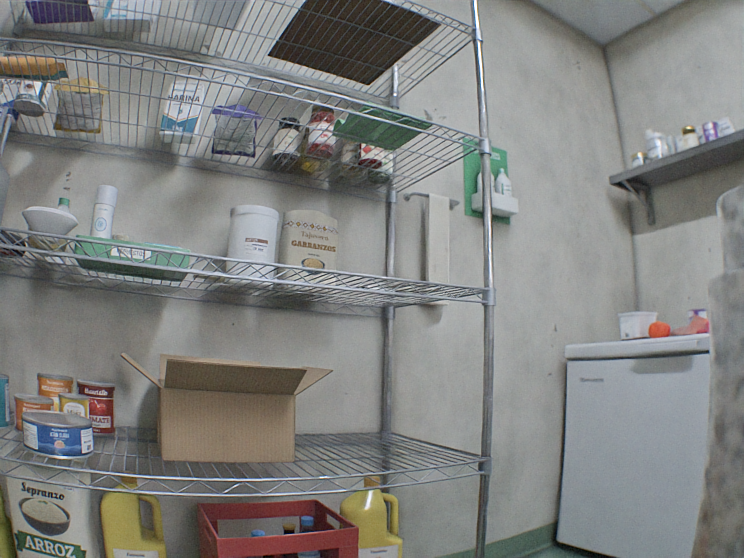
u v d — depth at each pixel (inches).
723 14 69.14
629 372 59.64
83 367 41.17
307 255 48.48
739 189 16.56
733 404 14.72
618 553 53.51
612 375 62.15
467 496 60.58
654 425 54.27
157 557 35.20
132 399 43.21
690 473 47.55
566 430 67.80
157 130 49.03
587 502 60.99
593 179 85.47
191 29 52.54
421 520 56.61
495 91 76.13
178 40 49.17
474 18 48.93
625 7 83.45
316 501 45.05
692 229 76.78
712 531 13.95
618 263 85.21
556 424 70.71
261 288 45.54
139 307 45.36
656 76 85.26
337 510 51.66
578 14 88.64
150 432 43.00
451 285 40.61
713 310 16.82
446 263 62.22
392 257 59.61
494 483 63.11
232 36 55.19
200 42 52.95
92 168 44.71
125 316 44.44
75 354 40.96
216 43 53.99
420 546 55.81
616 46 95.01
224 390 34.55
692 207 77.09
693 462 47.61
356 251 58.87
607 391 62.41
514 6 84.30
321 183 57.52
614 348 62.49
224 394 34.69
